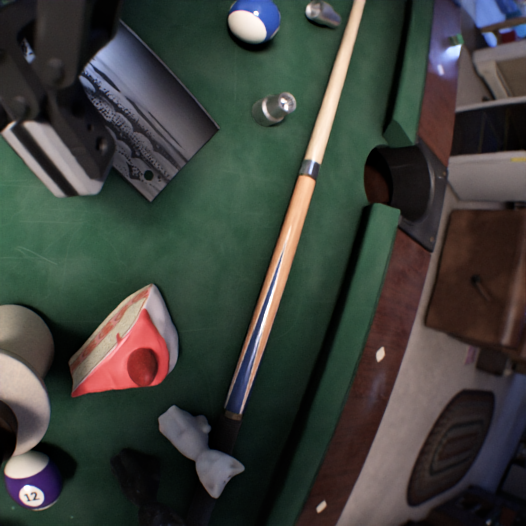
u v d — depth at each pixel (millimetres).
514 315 1515
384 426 1938
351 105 429
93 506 289
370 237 411
